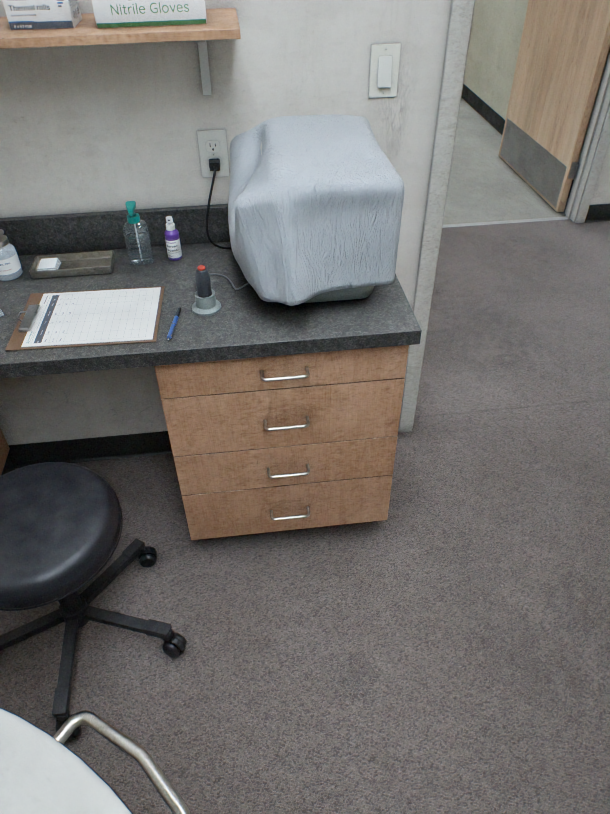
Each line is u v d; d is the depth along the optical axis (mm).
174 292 1504
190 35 1194
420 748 1473
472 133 4655
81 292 1502
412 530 1946
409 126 1571
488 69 4776
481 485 2080
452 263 3197
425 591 1785
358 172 1229
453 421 2314
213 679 1603
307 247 1276
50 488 1438
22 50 1366
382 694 1569
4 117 1449
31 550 1310
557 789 1405
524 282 3048
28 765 762
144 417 2100
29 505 1402
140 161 1550
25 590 1262
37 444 2118
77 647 1673
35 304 1467
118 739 789
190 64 1422
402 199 1241
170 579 1826
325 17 1393
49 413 2041
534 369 2538
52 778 751
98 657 1652
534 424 2296
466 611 1737
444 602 1758
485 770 1436
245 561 1869
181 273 1572
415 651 1652
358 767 1445
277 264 1281
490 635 1683
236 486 1671
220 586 1807
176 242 1590
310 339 1352
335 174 1216
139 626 1610
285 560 1870
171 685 1593
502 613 1730
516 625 1703
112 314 1428
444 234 3440
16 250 1642
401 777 1428
